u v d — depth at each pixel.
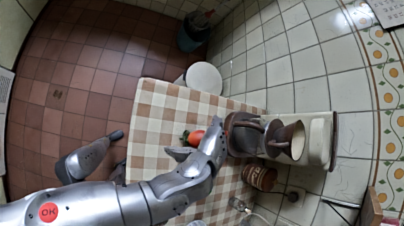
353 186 0.191
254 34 0.726
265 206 0.450
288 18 0.499
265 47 0.637
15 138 0.396
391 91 0.133
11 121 0.384
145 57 1.037
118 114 0.905
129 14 0.964
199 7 1.025
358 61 0.231
